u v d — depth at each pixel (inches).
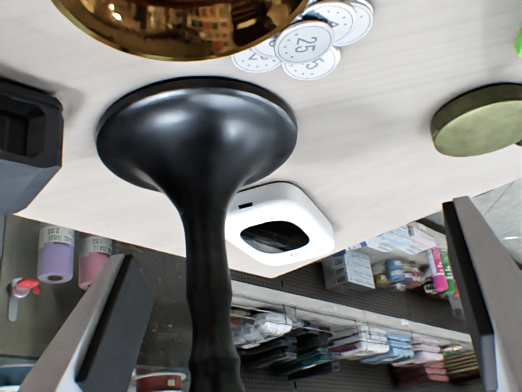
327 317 77.81
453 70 9.99
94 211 13.32
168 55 4.29
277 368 77.21
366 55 9.40
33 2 7.73
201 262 9.63
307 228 13.94
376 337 85.07
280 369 77.85
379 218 15.36
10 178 8.84
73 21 3.89
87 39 8.44
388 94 10.42
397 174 13.22
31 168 8.65
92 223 13.87
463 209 4.09
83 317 4.22
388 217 15.37
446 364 113.30
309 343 79.40
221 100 9.61
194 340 9.25
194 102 9.56
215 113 9.76
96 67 9.00
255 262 17.36
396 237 87.88
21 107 9.03
